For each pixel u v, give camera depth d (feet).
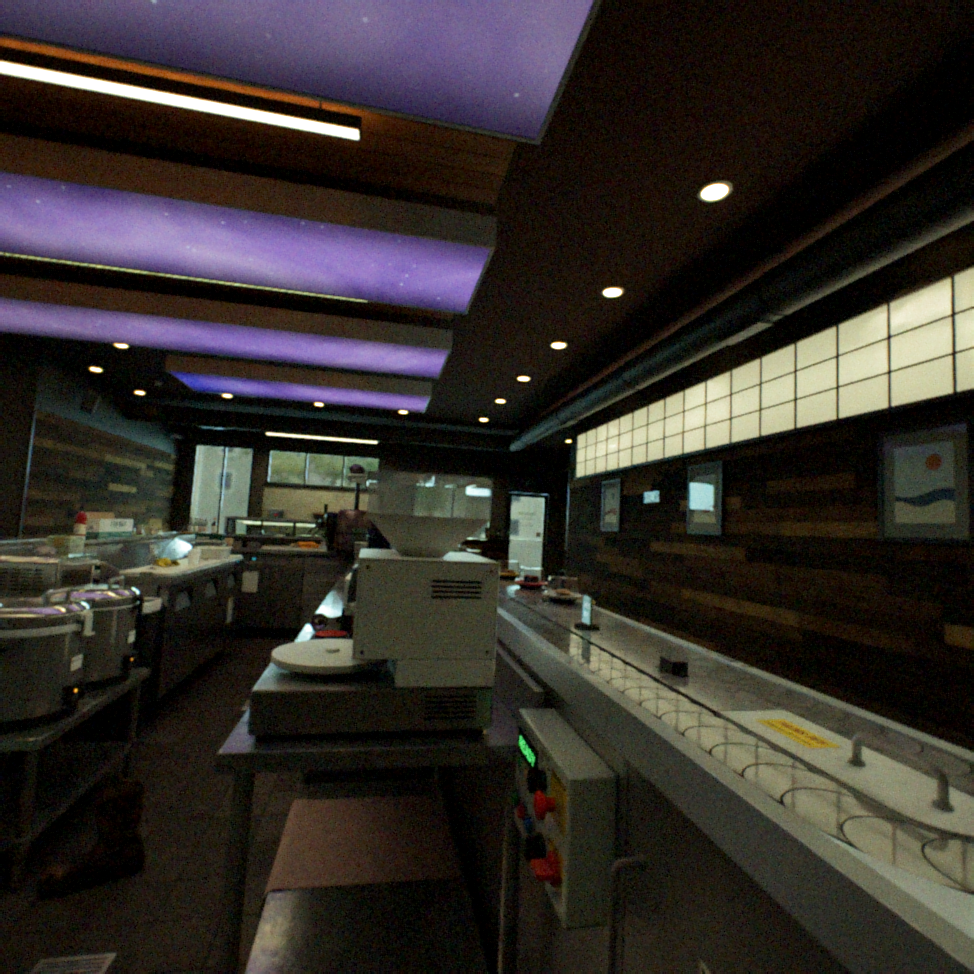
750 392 13.431
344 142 7.802
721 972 1.878
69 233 9.032
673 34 5.912
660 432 17.662
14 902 5.779
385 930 4.711
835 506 10.903
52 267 12.428
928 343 9.078
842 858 1.456
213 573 13.885
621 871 2.627
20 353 19.527
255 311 13.011
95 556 10.066
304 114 6.700
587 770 2.758
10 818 6.417
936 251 9.224
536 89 5.572
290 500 34.784
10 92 7.188
